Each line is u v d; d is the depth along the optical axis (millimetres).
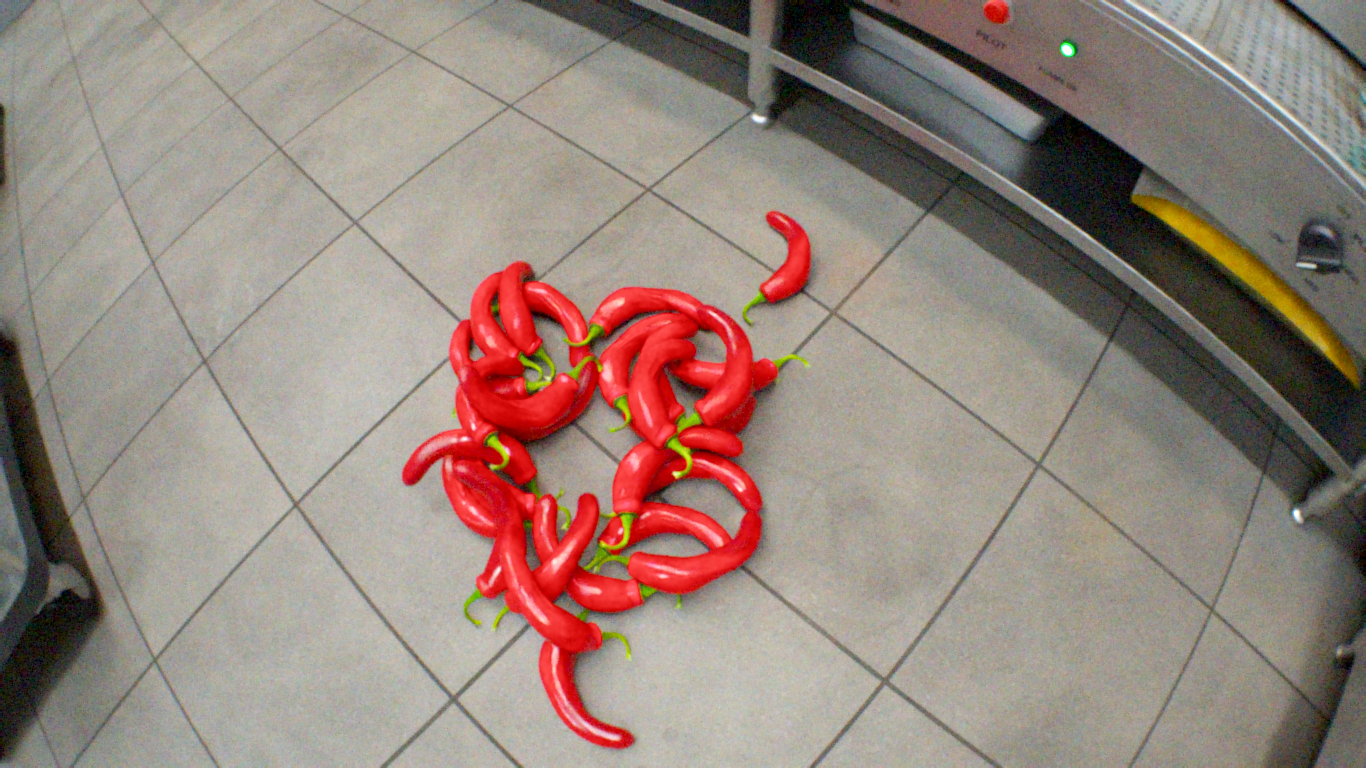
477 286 903
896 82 846
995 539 730
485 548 744
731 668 681
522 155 1012
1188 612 669
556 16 1191
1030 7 541
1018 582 706
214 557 735
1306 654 617
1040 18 542
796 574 724
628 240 928
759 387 782
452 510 764
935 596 705
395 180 1005
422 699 667
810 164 985
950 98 833
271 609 708
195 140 1117
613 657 689
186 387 850
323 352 866
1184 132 506
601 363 809
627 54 1121
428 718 657
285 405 831
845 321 862
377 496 773
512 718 659
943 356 836
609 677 679
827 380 826
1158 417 788
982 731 635
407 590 722
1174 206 675
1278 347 653
